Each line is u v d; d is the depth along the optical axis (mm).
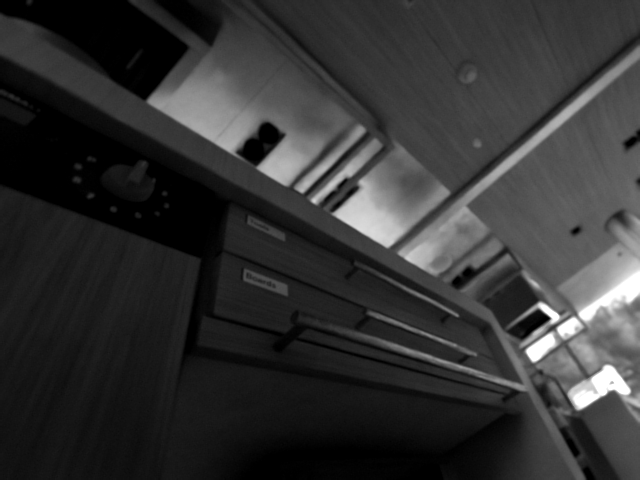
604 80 2589
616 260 4891
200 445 499
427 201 2843
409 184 2671
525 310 3972
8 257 273
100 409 255
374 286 715
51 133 374
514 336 4294
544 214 3484
